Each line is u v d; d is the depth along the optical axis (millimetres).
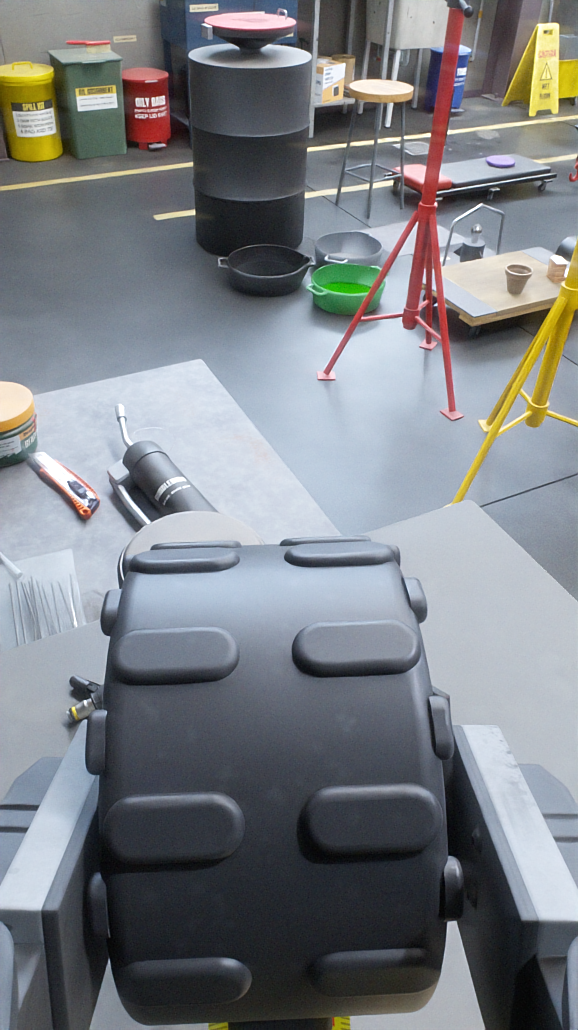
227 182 3619
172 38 5000
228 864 80
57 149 5028
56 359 3067
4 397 1066
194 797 80
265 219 3728
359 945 82
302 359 3101
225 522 324
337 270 3585
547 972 70
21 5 4771
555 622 589
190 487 966
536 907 72
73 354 3100
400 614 91
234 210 3697
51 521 993
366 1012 90
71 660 553
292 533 984
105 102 4889
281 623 91
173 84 5443
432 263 2812
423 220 2575
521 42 6105
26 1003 68
